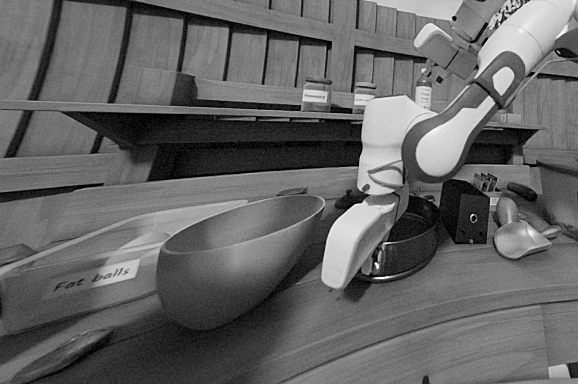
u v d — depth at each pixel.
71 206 0.633
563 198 0.622
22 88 0.723
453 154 0.276
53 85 0.740
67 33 0.756
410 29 1.042
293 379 0.311
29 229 0.709
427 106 0.821
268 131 0.733
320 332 0.328
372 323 0.337
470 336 0.377
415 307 0.358
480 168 0.954
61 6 0.761
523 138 1.001
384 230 0.387
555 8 0.360
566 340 0.449
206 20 0.828
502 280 0.425
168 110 0.582
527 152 1.156
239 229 0.443
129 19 0.784
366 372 0.332
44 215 0.714
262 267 0.340
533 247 0.534
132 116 0.646
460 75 0.570
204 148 0.788
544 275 0.454
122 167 0.667
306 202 0.485
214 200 0.689
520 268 0.463
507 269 0.455
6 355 0.370
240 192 0.704
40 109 0.544
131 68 0.775
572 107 1.310
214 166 0.773
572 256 0.531
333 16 0.948
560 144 1.257
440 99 1.058
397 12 1.039
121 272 0.408
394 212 0.419
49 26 0.745
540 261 0.494
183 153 0.758
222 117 0.814
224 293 0.326
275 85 0.860
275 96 0.805
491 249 0.513
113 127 0.617
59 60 0.747
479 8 0.458
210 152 0.773
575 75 1.303
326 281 0.303
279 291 0.396
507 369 0.391
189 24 0.819
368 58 0.968
